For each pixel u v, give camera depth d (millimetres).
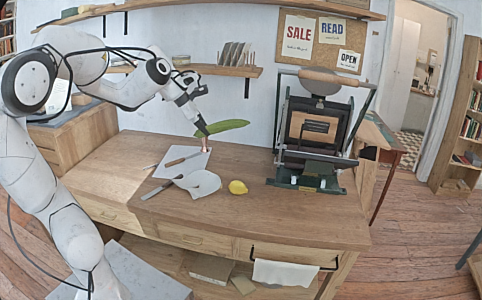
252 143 1305
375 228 1888
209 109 1258
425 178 2534
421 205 2153
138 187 925
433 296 1209
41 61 265
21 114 264
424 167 2489
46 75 279
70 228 384
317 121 944
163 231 891
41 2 1052
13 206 1626
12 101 234
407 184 2497
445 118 2155
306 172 798
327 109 921
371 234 1828
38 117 971
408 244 1697
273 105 1192
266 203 904
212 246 876
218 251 884
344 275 846
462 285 1217
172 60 1054
